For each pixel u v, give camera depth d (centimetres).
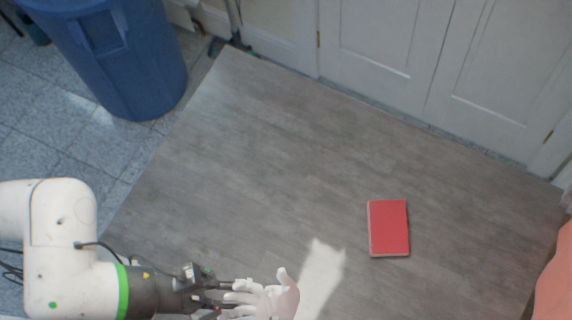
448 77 209.4
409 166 153.7
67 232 73.4
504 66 191.4
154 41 205.7
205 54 252.1
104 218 231.0
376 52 216.4
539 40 174.4
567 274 124.6
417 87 223.5
